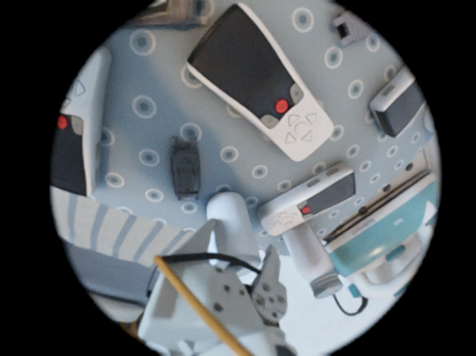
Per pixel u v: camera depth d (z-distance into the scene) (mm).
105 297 1157
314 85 138
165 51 104
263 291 85
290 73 110
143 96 118
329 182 184
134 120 126
